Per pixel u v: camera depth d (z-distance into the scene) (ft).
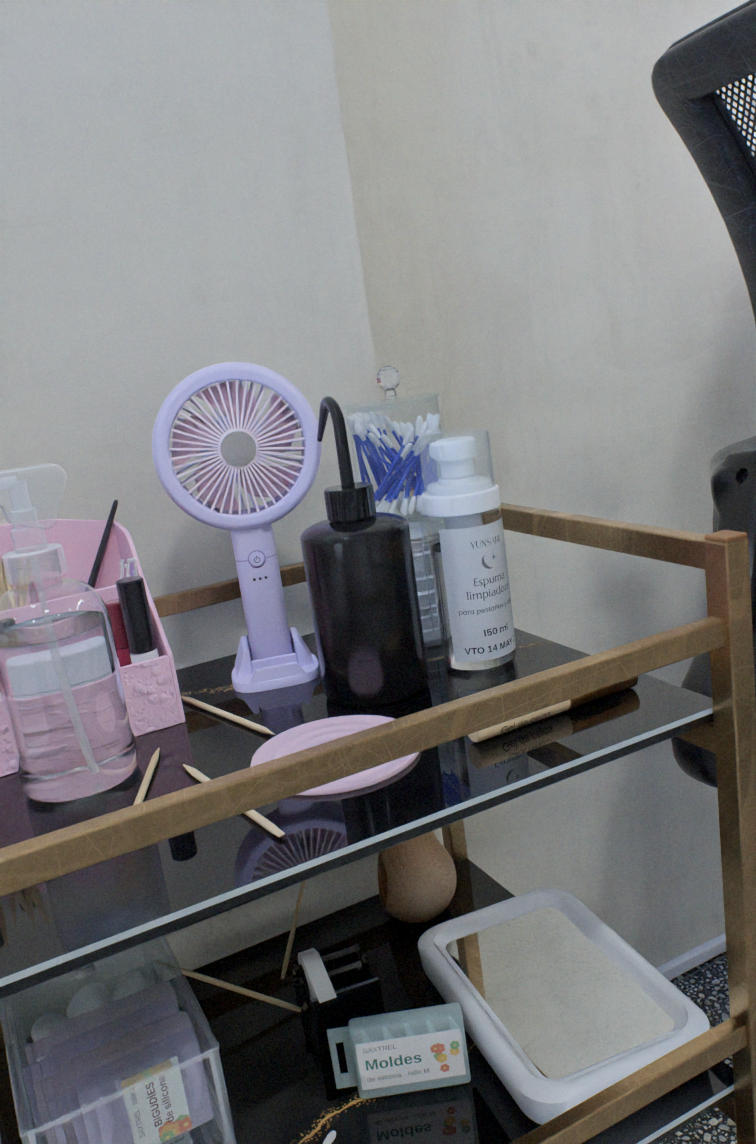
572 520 1.915
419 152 2.981
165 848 1.451
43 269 2.183
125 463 2.332
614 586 3.606
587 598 3.556
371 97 2.884
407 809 1.467
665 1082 1.693
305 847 1.397
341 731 1.776
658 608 3.724
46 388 2.224
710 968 4.091
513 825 3.560
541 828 3.624
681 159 3.445
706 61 2.108
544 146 3.180
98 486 2.311
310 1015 2.113
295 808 1.521
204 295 2.356
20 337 2.183
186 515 2.420
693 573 3.780
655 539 1.706
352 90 2.854
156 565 2.404
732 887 1.720
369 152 2.907
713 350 3.651
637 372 3.501
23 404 2.207
